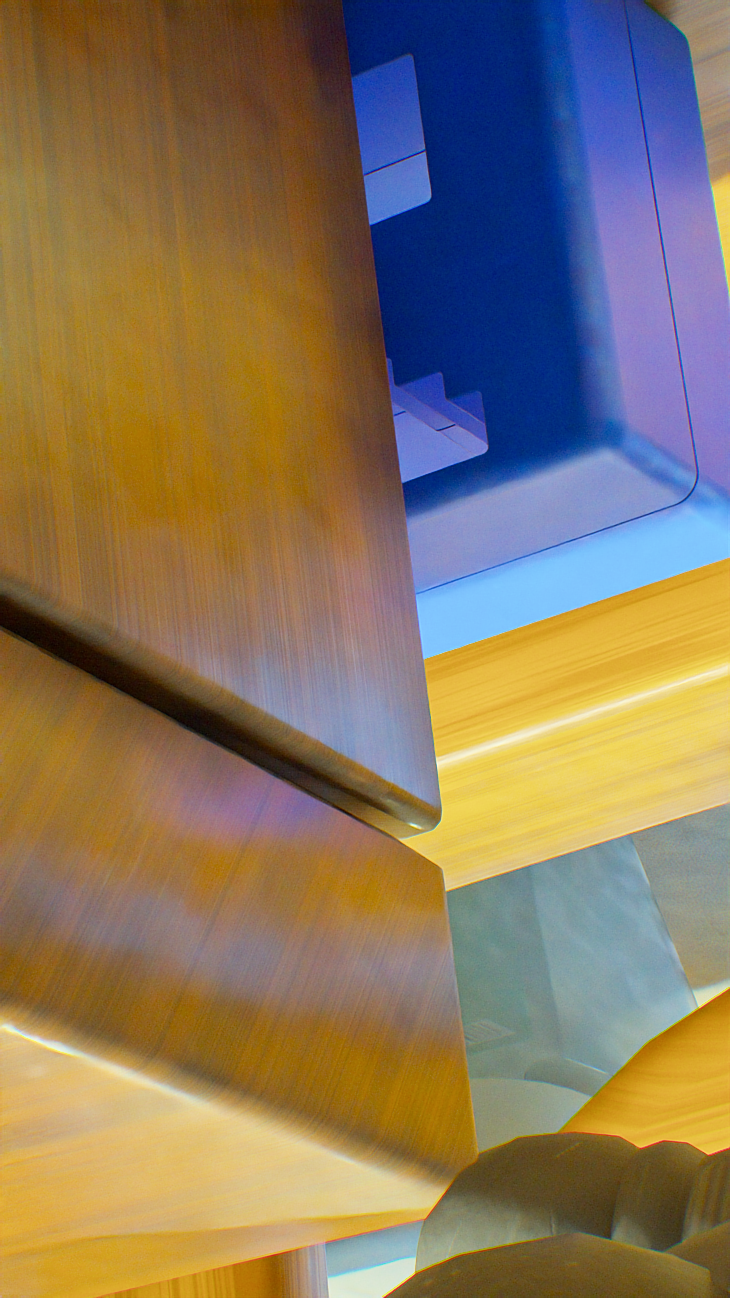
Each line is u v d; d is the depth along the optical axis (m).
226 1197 0.262
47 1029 0.225
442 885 0.279
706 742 0.449
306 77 0.298
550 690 0.443
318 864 0.262
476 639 0.337
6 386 0.241
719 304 0.330
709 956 0.967
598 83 0.321
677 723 0.443
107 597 0.245
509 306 0.311
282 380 0.279
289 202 0.289
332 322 0.290
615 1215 0.152
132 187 0.265
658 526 0.319
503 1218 0.153
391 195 0.346
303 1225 0.271
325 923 0.260
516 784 0.455
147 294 0.263
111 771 0.239
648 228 0.321
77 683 0.239
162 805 0.244
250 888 0.252
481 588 0.327
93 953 0.231
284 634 0.267
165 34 0.277
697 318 0.325
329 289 0.291
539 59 0.317
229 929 0.248
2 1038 0.224
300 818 0.261
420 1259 0.156
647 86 0.331
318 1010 0.256
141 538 0.252
